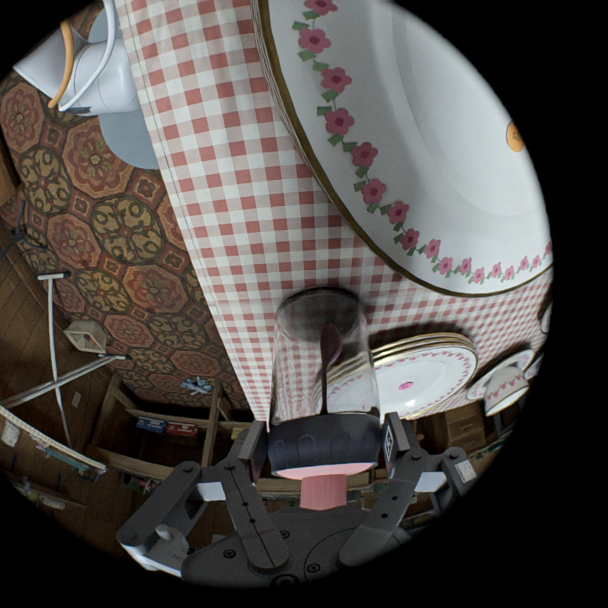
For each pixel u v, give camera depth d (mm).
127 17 81
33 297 1394
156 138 131
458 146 90
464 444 1306
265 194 149
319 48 67
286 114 84
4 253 966
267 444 143
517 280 114
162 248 1152
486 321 200
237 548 57
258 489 1288
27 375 1239
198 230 170
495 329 208
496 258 111
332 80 75
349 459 106
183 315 1442
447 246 113
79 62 170
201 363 1772
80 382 1731
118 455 1527
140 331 1604
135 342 1704
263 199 152
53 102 170
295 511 73
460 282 124
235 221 163
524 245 100
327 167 97
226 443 2331
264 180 144
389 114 81
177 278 1263
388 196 102
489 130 78
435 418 1728
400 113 82
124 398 2104
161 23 86
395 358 198
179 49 97
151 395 2345
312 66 72
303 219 157
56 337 1567
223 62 102
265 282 194
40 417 1251
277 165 137
